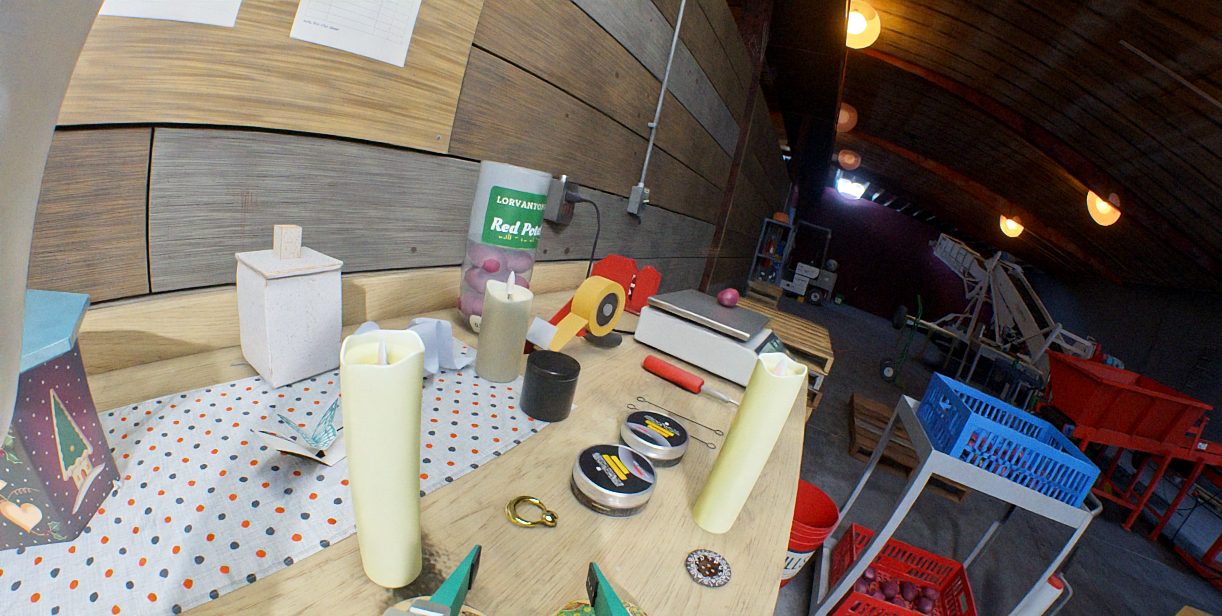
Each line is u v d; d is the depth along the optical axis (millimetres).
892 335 8656
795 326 3081
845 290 13767
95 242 252
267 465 313
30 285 164
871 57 6136
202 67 302
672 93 1494
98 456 162
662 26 1242
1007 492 623
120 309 298
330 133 518
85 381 156
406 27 540
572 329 737
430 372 543
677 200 1927
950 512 1755
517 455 460
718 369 829
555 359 561
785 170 5370
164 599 133
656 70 1321
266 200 481
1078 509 463
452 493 372
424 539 306
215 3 269
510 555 317
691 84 1616
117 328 297
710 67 1736
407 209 722
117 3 147
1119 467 2496
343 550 265
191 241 393
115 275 292
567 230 1217
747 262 4596
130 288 319
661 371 775
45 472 93
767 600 306
